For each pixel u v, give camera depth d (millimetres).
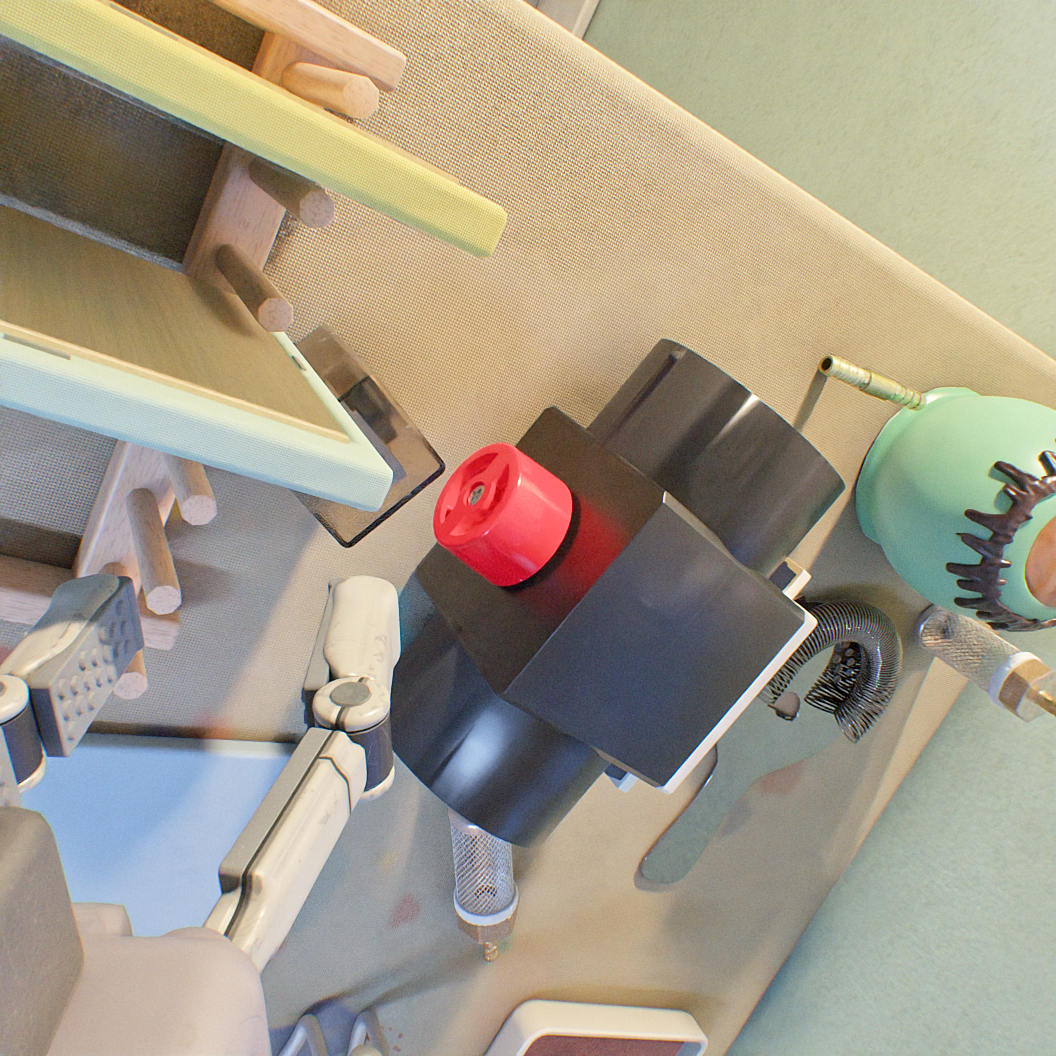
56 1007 93
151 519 267
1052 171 560
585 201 315
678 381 300
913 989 503
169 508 290
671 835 462
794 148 741
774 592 312
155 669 325
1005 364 422
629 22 988
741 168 333
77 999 98
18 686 158
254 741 352
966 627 473
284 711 351
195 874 354
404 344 311
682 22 910
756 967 544
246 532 317
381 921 415
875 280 375
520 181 304
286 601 333
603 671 296
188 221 272
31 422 277
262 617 332
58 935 93
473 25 280
